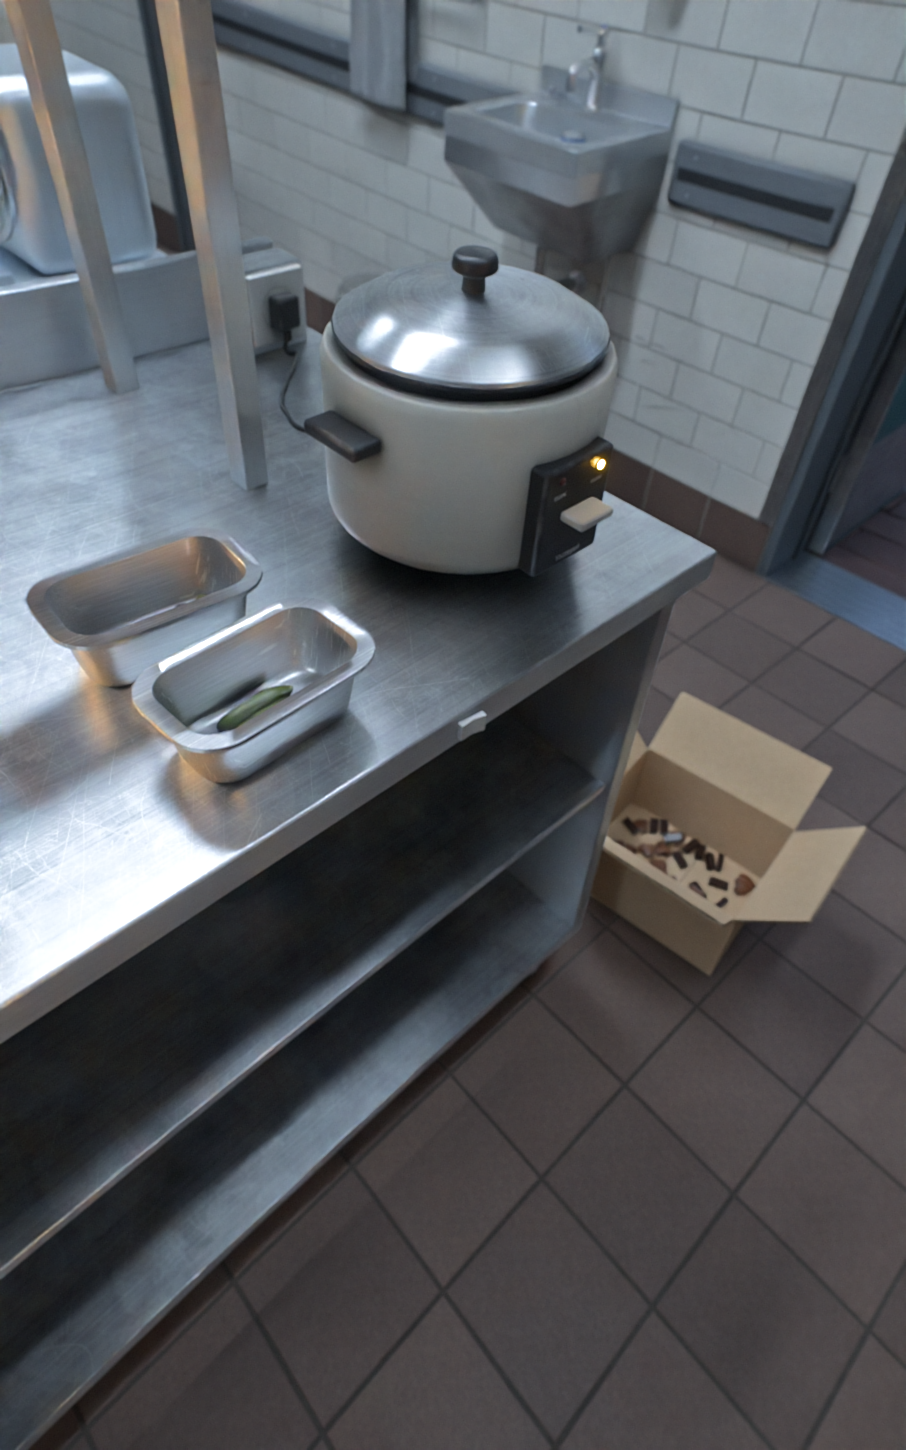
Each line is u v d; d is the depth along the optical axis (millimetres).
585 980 1542
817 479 2299
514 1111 1380
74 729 682
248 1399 1131
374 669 749
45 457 962
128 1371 1146
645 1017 1501
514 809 1143
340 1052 1262
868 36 1763
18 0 832
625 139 2001
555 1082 1414
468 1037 1458
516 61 2317
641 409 2485
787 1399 1163
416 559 799
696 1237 1277
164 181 3772
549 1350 1178
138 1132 844
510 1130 1360
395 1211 1276
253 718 610
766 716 2045
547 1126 1367
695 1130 1377
